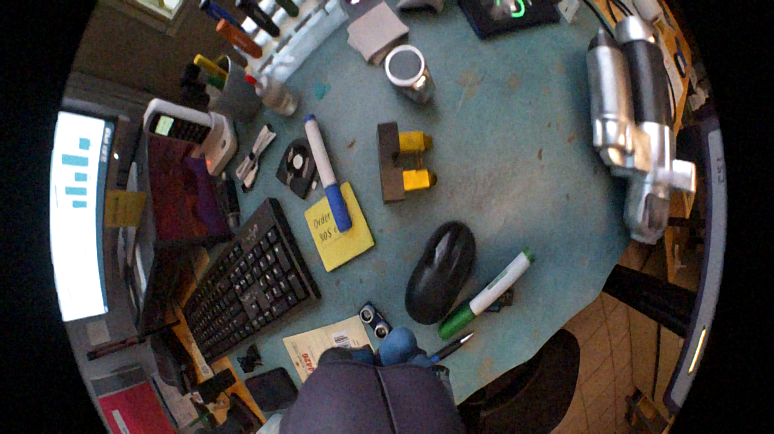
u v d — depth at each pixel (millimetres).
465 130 253
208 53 379
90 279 100
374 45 263
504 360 239
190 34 296
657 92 97
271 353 318
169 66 302
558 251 226
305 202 297
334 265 280
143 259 198
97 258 115
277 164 309
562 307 222
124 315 334
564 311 221
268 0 398
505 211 243
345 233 276
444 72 257
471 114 251
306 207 297
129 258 212
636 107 137
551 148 228
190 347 398
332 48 290
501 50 240
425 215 263
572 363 467
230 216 310
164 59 275
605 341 799
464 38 250
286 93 267
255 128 320
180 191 253
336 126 288
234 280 303
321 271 293
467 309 232
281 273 281
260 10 193
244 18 386
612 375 749
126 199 148
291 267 278
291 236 295
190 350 402
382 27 261
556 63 221
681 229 365
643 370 521
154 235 180
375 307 277
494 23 231
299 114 301
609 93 144
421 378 76
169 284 259
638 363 599
